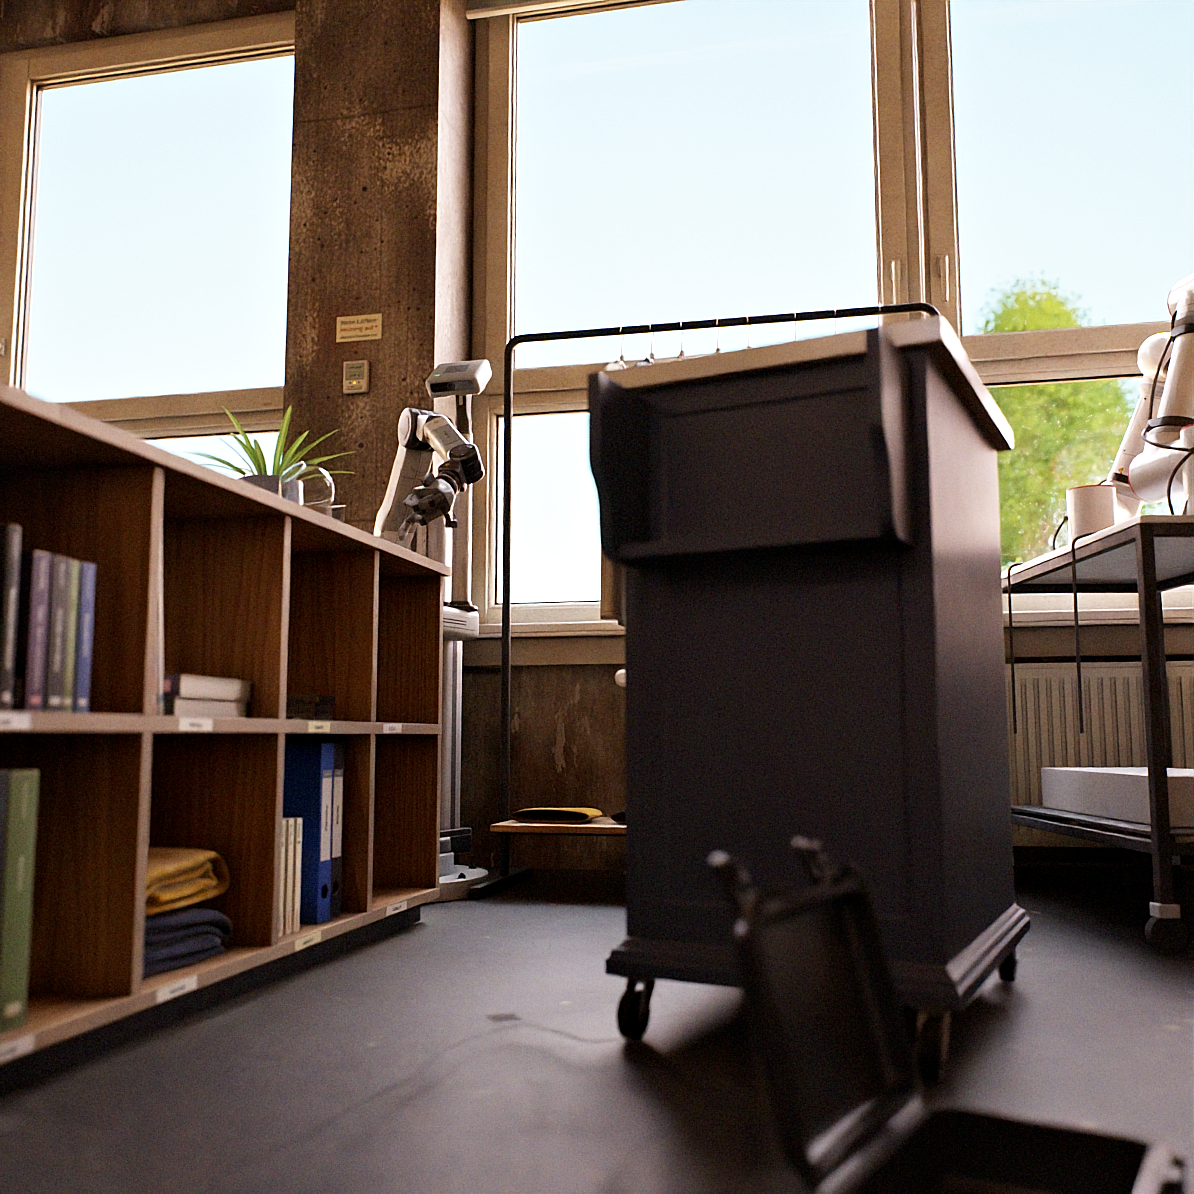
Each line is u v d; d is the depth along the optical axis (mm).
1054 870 3183
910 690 1400
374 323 3510
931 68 3538
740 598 1518
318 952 2030
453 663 3056
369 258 3541
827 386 1488
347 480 3474
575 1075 1351
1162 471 2416
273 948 1797
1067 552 2527
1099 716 3087
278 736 1832
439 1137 1142
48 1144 1125
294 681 2224
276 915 1811
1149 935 2095
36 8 4264
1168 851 2108
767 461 1519
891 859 1394
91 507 1539
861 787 1419
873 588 1437
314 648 2223
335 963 2025
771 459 1517
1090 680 3095
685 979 1470
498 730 3573
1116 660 3208
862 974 1061
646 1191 1006
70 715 1348
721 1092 1286
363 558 2222
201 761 1856
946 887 1370
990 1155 990
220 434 3988
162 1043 1496
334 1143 1126
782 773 1467
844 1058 984
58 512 1549
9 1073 1292
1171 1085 1309
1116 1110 1221
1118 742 3065
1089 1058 1419
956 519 1563
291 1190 1009
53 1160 1082
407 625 2569
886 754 1409
